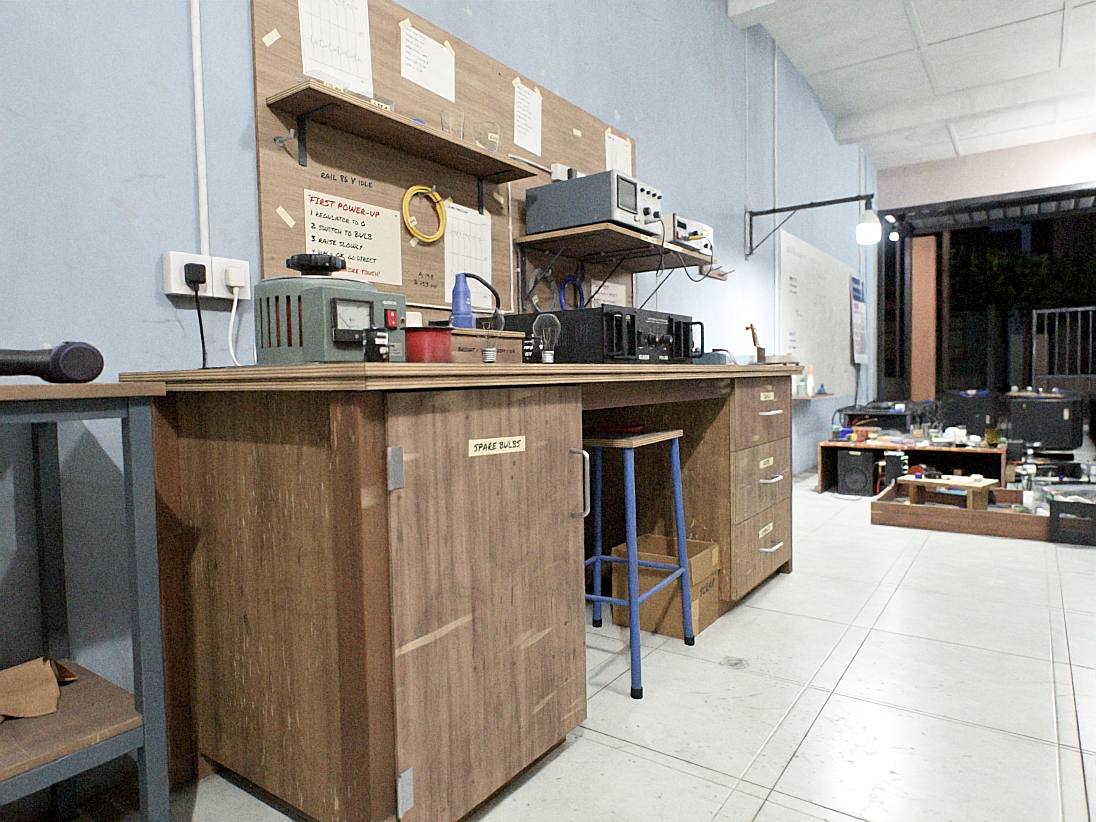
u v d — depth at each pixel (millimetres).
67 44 1303
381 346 1002
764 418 2449
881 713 1620
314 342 1146
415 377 1020
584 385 1494
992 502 3879
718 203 3986
